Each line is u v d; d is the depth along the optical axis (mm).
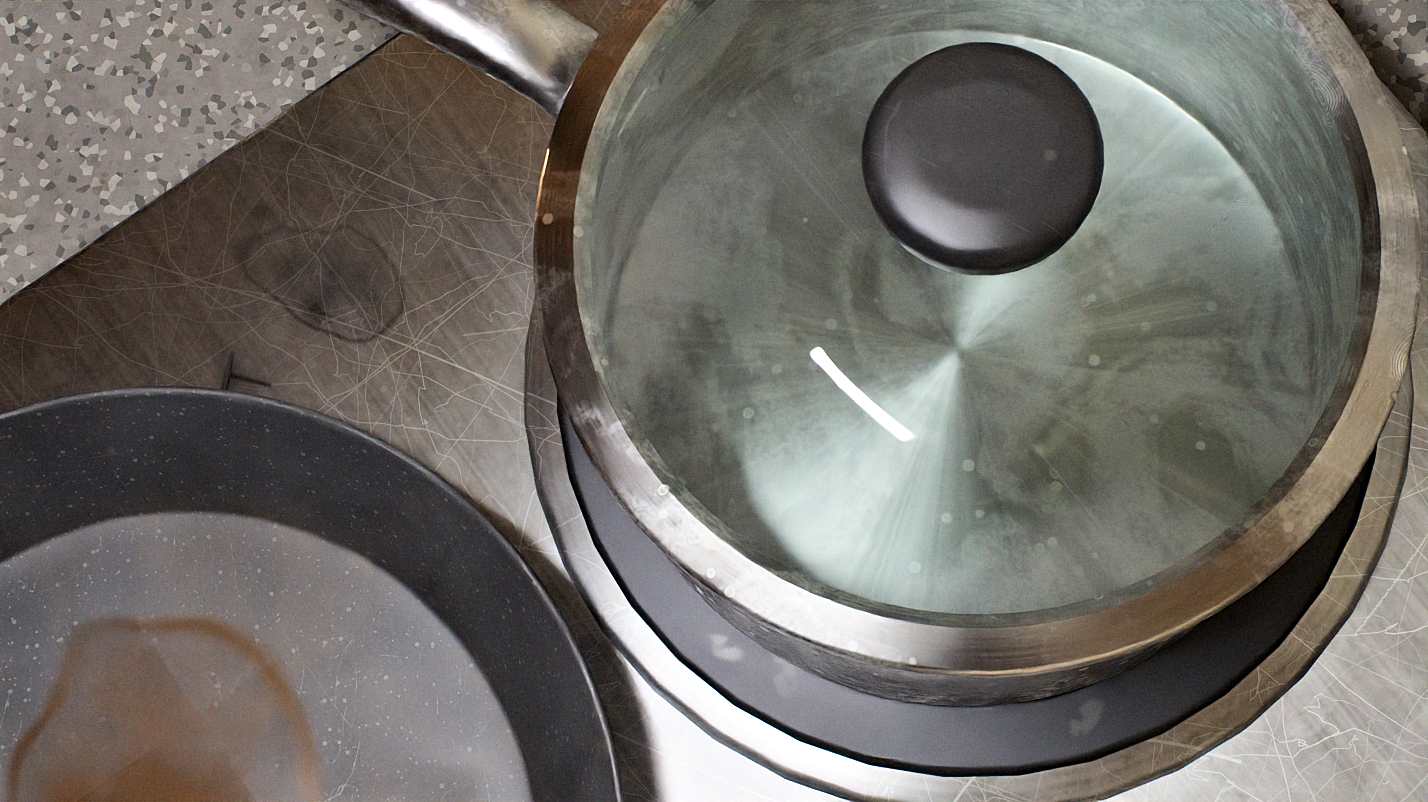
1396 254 457
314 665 529
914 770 521
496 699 524
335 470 521
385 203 569
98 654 532
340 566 534
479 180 570
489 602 515
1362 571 530
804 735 524
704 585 451
